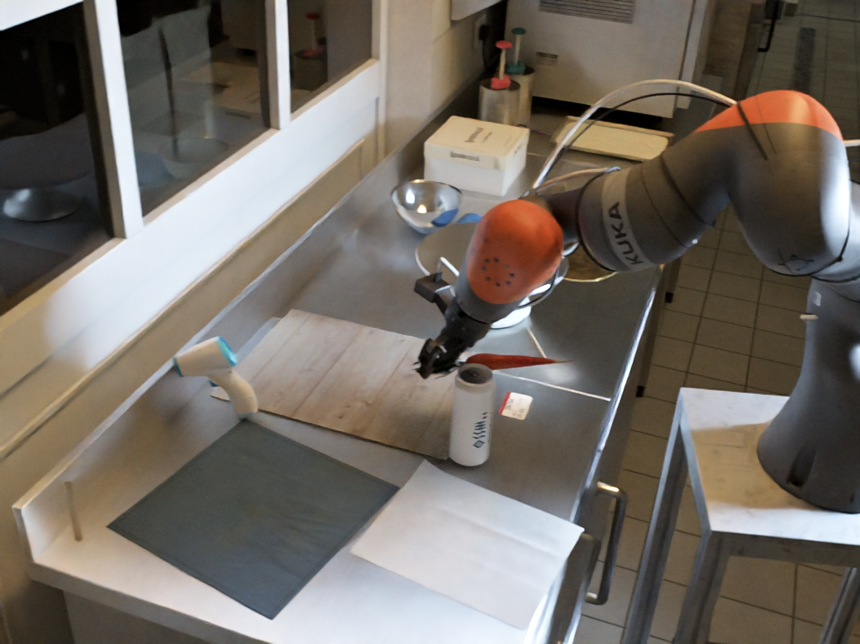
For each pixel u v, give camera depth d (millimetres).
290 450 1595
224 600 1326
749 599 2547
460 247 1967
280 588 1347
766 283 3989
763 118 1166
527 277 1368
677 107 3091
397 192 2290
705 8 2753
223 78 3035
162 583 1346
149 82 1675
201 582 1351
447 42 2662
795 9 7634
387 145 2733
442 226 2240
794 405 1614
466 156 2442
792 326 3713
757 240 1150
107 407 1735
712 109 3093
